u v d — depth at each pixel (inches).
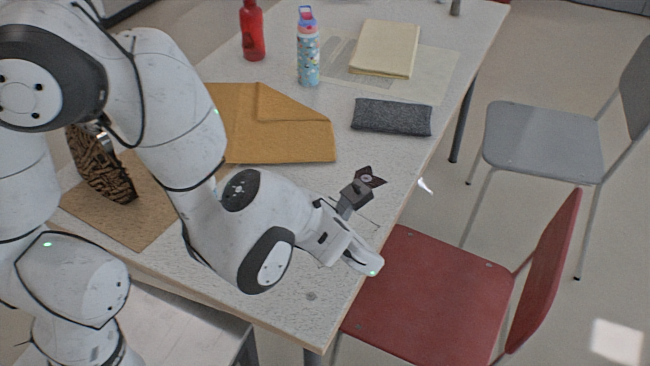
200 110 23.31
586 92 112.98
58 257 26.29
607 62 122.33
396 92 60.47
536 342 69.27
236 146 52.02
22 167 22.81
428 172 93.90
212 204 31.62
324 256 31.43
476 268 55.63
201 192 30.47
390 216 46.18
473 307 52.09
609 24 136.63
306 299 39.85
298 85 61.52
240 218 28.33
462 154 97.58
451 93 60.38
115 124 104.18
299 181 49.46
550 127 73.76
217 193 45.61
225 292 40.30
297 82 62.00
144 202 47.16
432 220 85.37
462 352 48.51
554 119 75.16
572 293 74.96
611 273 77.54
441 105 58.62
